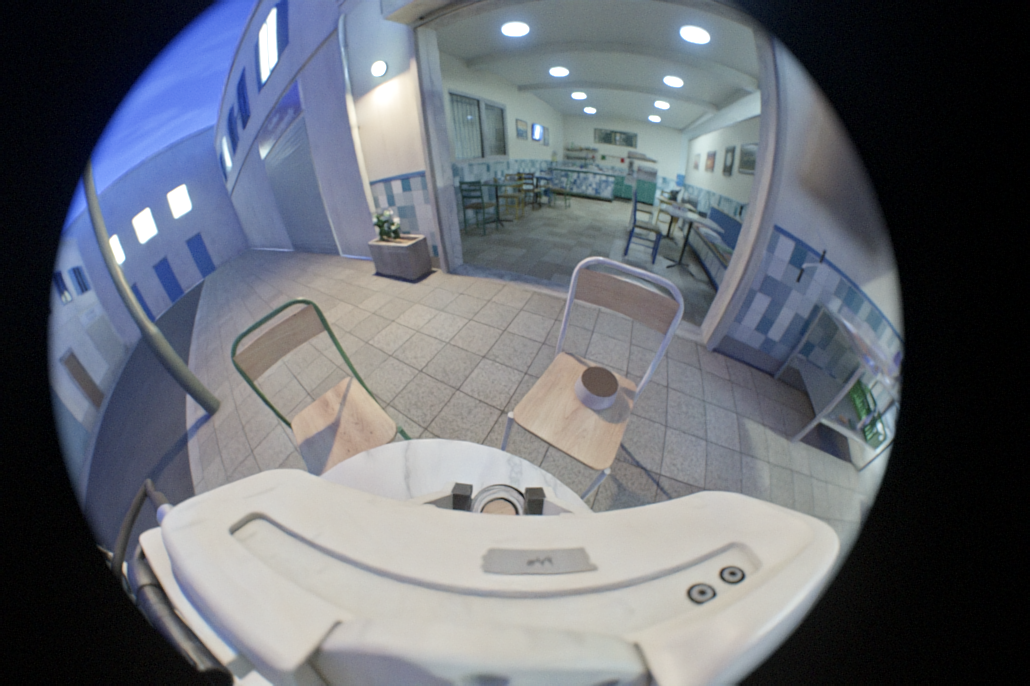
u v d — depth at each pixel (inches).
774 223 24.06
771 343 37.99
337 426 28.40
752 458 27.49
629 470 35.38
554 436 25.56
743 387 41.19
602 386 27.23
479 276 94.50
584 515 2.58
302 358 66.87
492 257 108.44
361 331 74.23
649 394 46.70
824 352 21.75
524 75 110.83
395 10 22.32
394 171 80.07
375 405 30.82
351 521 2.15
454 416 48.82
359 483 13.46
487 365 58.75
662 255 107.15
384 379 57.95
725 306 45.60
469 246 122.63
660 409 43.31
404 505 2.81
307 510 2.10
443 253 94.57
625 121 195.91
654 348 57.01
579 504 11.56
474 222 160.83
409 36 34.61
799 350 30.20
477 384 54.66
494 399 51.19
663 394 45.94
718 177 90.17
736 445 31.38
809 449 18.98
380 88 54.85
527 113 164.35
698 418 39.25
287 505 2.04
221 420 47.94
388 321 76.81
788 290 28.07
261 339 23.82
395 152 73.55
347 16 28.36
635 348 57.88
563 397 29.37
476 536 2.21
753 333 41.79
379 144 73.79
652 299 23.49
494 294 83.11
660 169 212.63
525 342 63.65
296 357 67.55
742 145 49.25
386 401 52.82
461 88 96.08
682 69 42.41
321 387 57.14
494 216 172.77
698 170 127.63
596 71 84.61
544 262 100.80
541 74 106.15
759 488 22.04
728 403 39.46
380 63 44.72
